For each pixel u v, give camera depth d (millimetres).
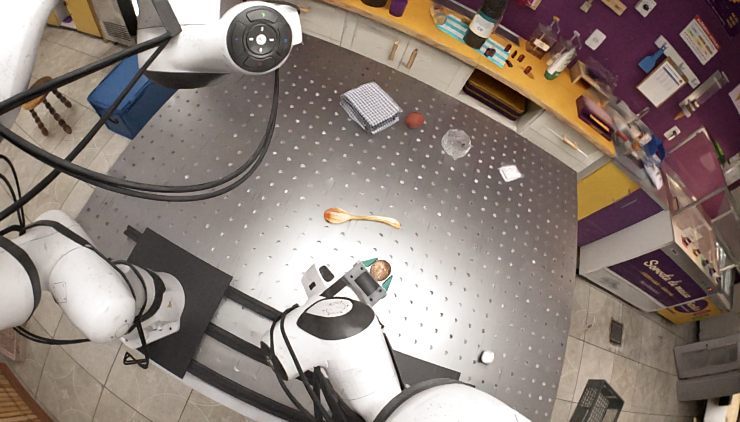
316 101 1005
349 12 1173
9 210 153
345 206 872
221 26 227
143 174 764
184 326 614
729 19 492
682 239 1147
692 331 2089
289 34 267
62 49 1707
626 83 1266
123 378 1077
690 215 1447
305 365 350
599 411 1514
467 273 882
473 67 1193
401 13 1127
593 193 1447
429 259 865
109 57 164
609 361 1701
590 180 1384
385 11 1144
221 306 687
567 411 1489
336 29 1278
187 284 654
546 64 1319
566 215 1075
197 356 623
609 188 1356
